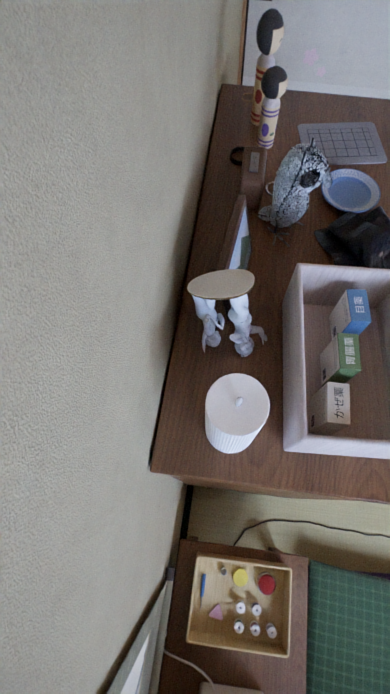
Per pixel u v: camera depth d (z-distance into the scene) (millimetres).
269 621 969
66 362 209
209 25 590
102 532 325
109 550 357
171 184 442
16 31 133
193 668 930
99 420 279
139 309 360
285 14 1356
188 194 583
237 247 533
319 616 1156
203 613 974
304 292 571
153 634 760
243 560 979
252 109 770
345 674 1091
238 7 1129
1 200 136
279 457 510
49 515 211
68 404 219
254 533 1360
